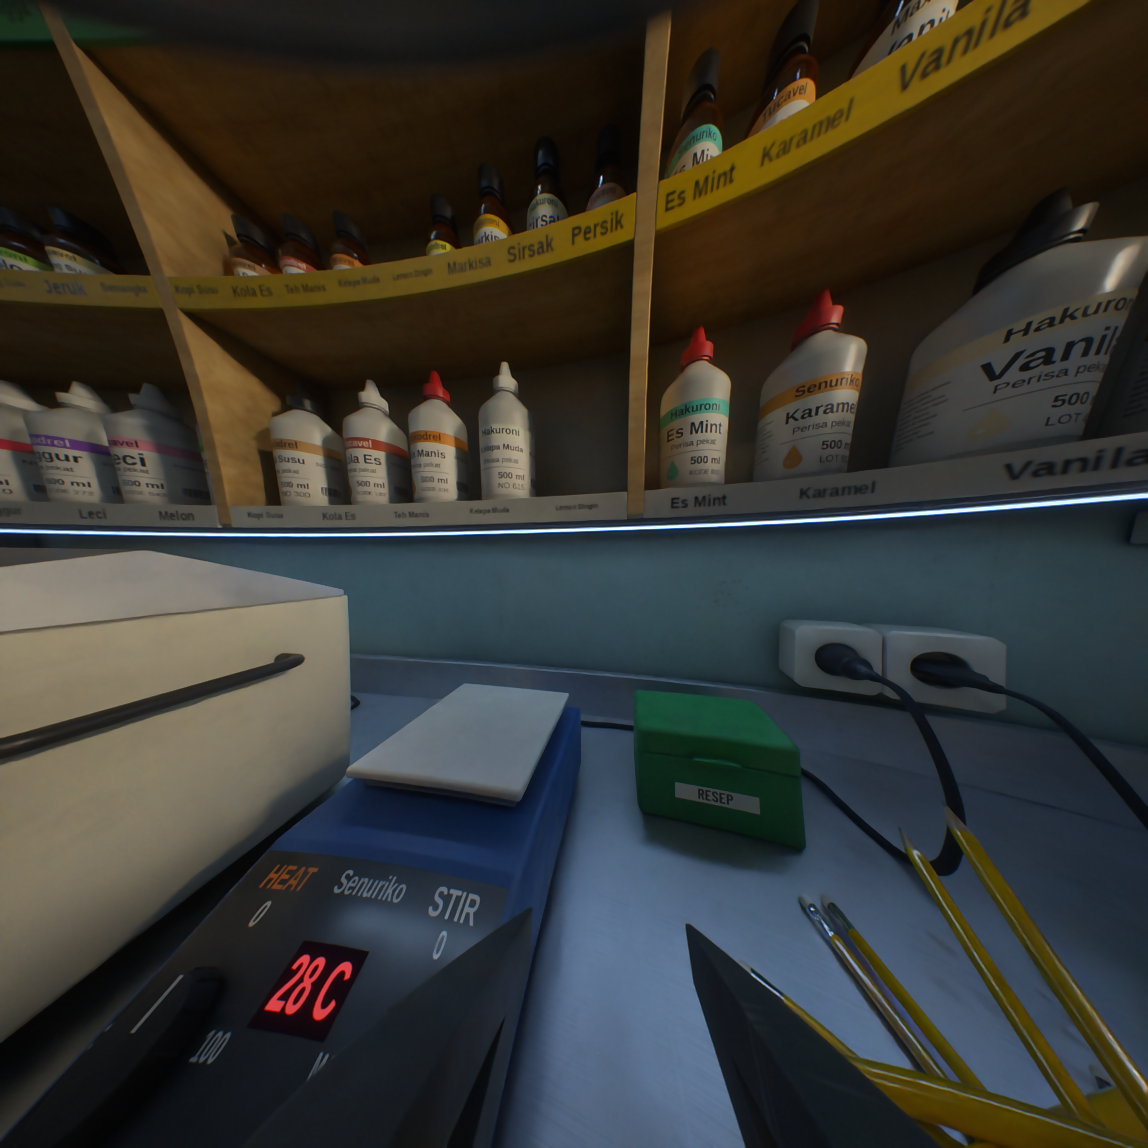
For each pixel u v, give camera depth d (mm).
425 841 185
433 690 516
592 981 190
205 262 428
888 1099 58
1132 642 345
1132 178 323
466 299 341
